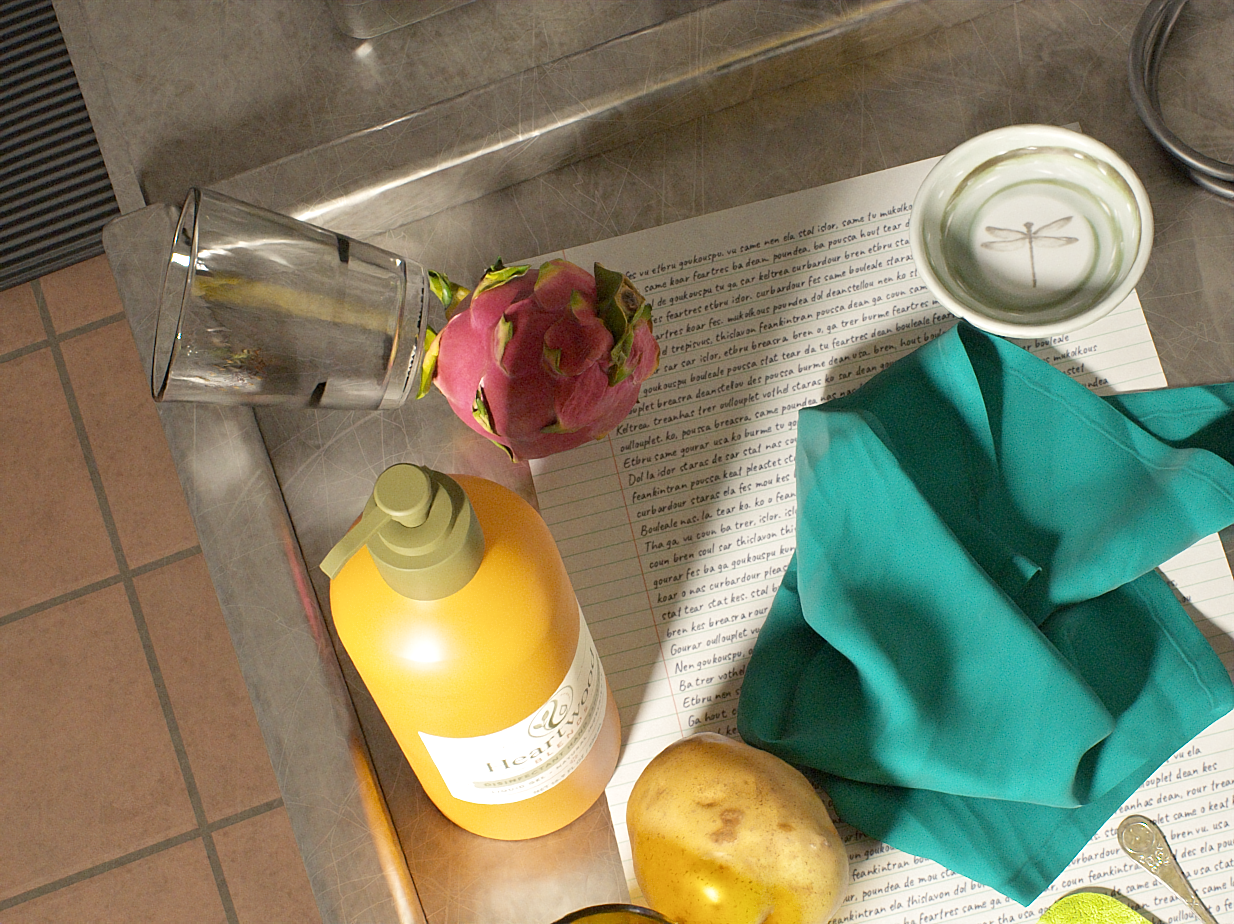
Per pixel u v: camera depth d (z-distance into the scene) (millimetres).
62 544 2294
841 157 1350
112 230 1336
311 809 1215
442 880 1229
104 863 2185
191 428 1291
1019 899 1196
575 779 1203
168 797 2201
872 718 1207
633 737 1246
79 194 2409
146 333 1313
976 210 1321
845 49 1360
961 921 1201
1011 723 1207
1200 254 1313
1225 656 1236
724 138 1360
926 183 1313
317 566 1293
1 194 2416
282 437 1320
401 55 1395
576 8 1396
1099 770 1217
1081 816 1213
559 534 1287
